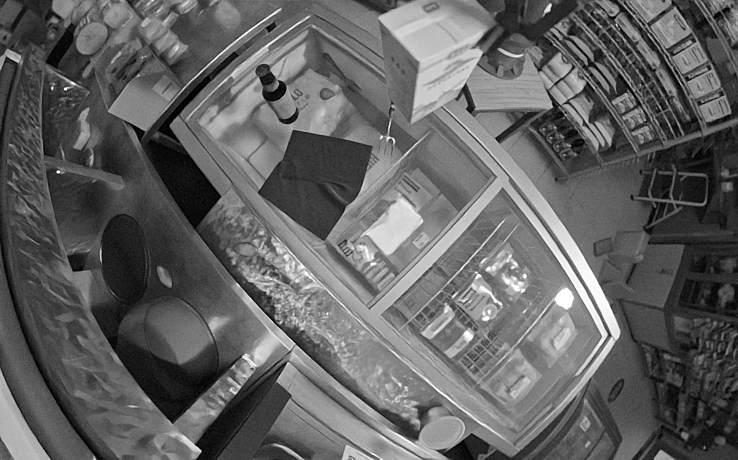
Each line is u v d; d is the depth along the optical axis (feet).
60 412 0.314
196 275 1.681
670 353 3.034
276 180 2.123
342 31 2.164
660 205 4.562
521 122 2.633
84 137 1.643
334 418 1.430
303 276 1.932
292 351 1.669
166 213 1.695
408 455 1.549
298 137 2.134
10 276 0.366
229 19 2.129
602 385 4.715
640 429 4.557
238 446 0.839
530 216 2.154
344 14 5.040
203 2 2.149
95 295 1.582
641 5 0.823
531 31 0.424
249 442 0.896
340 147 2.131
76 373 0.439
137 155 1.713
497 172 2.117
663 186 4.359
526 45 1.627
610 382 4.713
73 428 0.324
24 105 0.529
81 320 0.615
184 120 2.121
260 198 2.113
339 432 1.326
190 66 2.109
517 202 2.158
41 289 0.467
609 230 4.865
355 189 2.111
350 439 1.326
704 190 2.675
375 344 1.915
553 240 2.147
